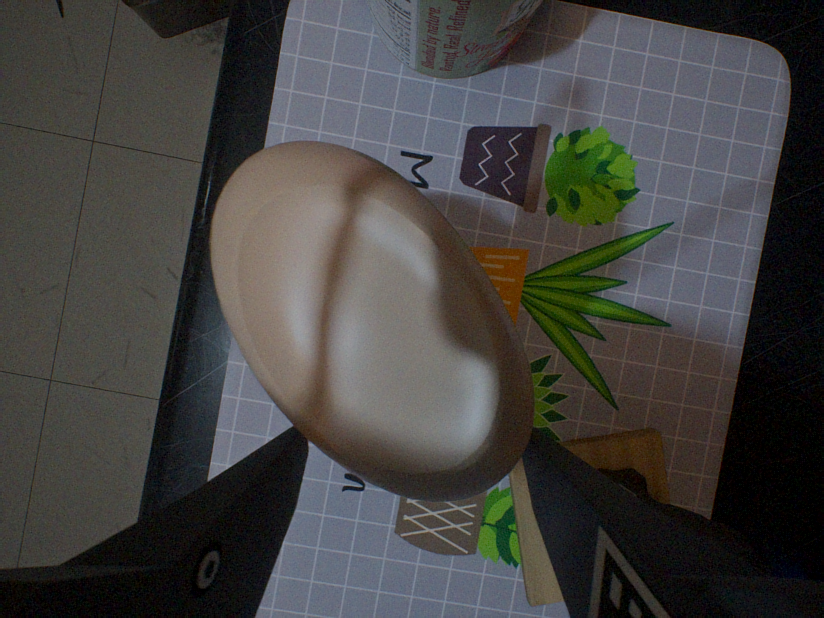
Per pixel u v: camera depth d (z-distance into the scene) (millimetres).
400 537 263
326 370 83
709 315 265
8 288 1093
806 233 269
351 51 255
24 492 1106
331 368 83
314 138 256
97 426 1107
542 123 260
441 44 216
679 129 262
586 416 265
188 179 1100
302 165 84
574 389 264
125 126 1092
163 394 264
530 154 260
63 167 1090
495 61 251
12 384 1099
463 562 264
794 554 274
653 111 262
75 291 1098
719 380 267
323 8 254
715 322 266
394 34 228
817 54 267
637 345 265
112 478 1111
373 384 83
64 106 1087
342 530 262
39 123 1086
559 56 259
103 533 1114
